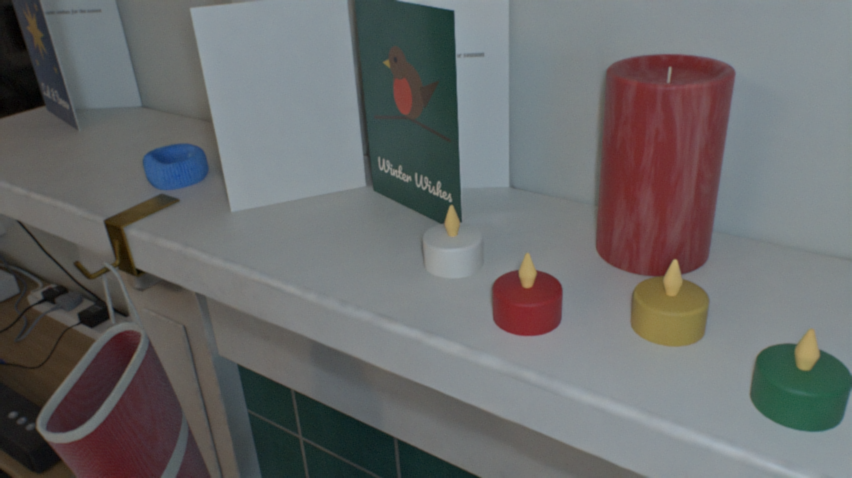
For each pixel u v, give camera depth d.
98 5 0.758
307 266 0.469
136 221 0.544
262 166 0.542
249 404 0.931
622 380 0.353
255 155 0.537
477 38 0.511
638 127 0.398
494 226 0.504
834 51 0.404
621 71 0.421
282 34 0.507
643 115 0.393
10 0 1.211
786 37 0.415
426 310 0.416
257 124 0.528
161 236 0.521
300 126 0.539
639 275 0.437
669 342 0.373
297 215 0.538
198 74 0.734
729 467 0.314
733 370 0.355
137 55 0.780
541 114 0.526
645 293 0.383
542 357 0.372
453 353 0.387
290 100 0.529
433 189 0.505
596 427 0.349
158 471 0.546
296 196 0.562
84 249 0.818
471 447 0.672
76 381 0.539
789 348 0.336
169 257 0.517
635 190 0.414
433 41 0.452
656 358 0.367
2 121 0.784
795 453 0.307
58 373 1.550
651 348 0.374
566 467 0.611
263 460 0.972
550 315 0.386
